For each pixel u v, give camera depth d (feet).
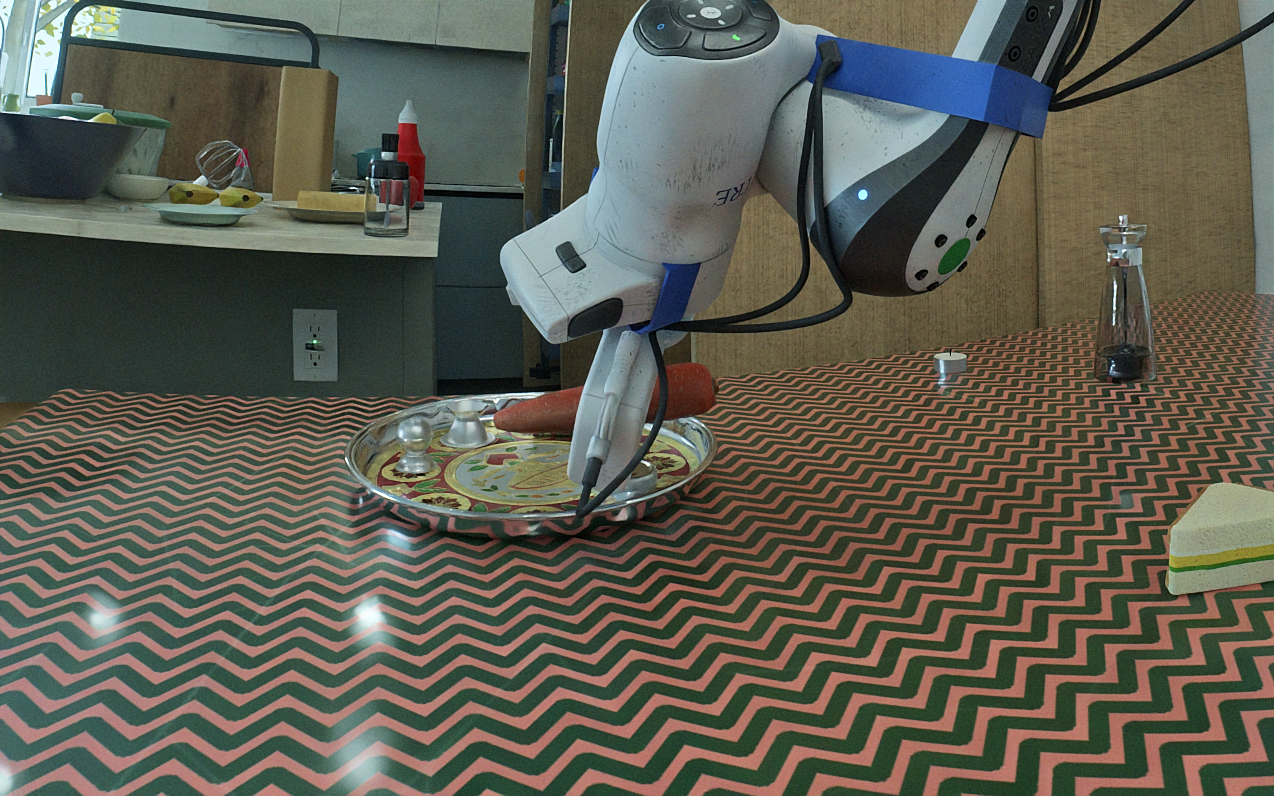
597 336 6.383
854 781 0.710
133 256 2.899
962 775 0.716
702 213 1.265
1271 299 3.731
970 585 1.205
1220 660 0.897
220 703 0.658
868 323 3.533
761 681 0.918
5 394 2.411
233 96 5.486
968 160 1.238
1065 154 4.260
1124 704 0.829
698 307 1.378
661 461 1.804
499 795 0.628
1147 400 2.259
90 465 1.191
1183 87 4.889
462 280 9.586
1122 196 4.429
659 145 1.181
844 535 1.425
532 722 0.771
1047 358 2.912
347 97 10.931
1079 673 0.914
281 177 3.714
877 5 3.897
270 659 0.776
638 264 1.277
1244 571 1.099
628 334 1.327
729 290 3.227
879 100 1.360
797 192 1.292
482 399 1.992
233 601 0.888
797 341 3.336
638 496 1.417
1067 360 2.859
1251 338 2.939
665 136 1.175
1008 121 1.245
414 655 0.870
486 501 1.454
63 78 4.632
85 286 2.741
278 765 0.587
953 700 0.872
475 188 9.900
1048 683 0.897
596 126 6.767
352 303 3.419
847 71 1.359
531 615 1.037
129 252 2.892
